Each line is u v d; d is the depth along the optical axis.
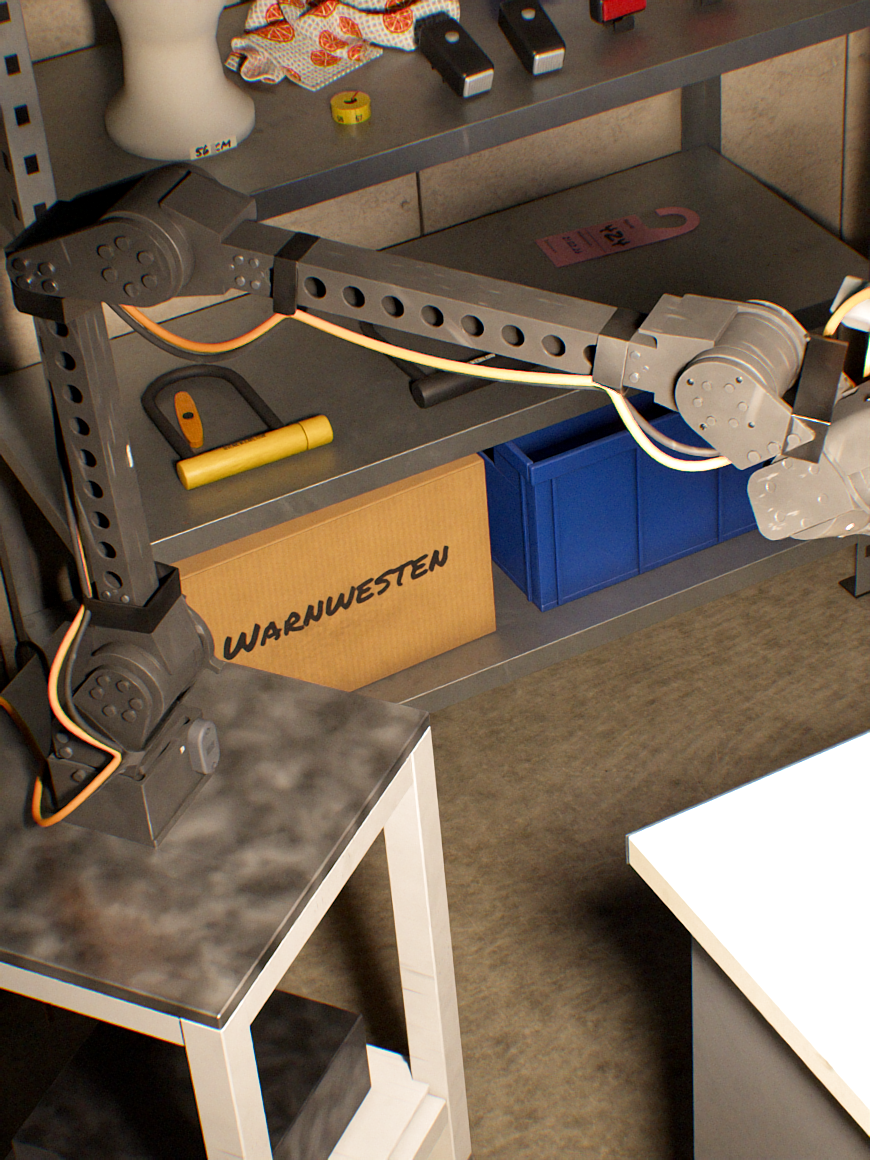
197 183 1.608
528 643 2.954
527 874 2.821
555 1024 2.643
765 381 1.458
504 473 2.947
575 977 2.693
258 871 1.922
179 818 1.975
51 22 2.688
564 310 1.519
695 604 3.034
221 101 2.498
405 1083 2.309
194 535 2.612
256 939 1.865
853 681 3.040
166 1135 2.152
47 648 2.157
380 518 2.788
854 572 3.206
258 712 2.069
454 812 2.910
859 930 1.682
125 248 1.584
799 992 1.643
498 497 2.991
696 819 1.778
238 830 1.959
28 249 1.626
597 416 3.259
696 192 3.079
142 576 1.829
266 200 2.433
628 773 2.940
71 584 3.105
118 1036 2.246
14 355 2.889
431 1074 2.294
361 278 1.551
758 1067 1.756
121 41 2.479
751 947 1.677
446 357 2.828
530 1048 2.619
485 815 2.902
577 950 2.724
